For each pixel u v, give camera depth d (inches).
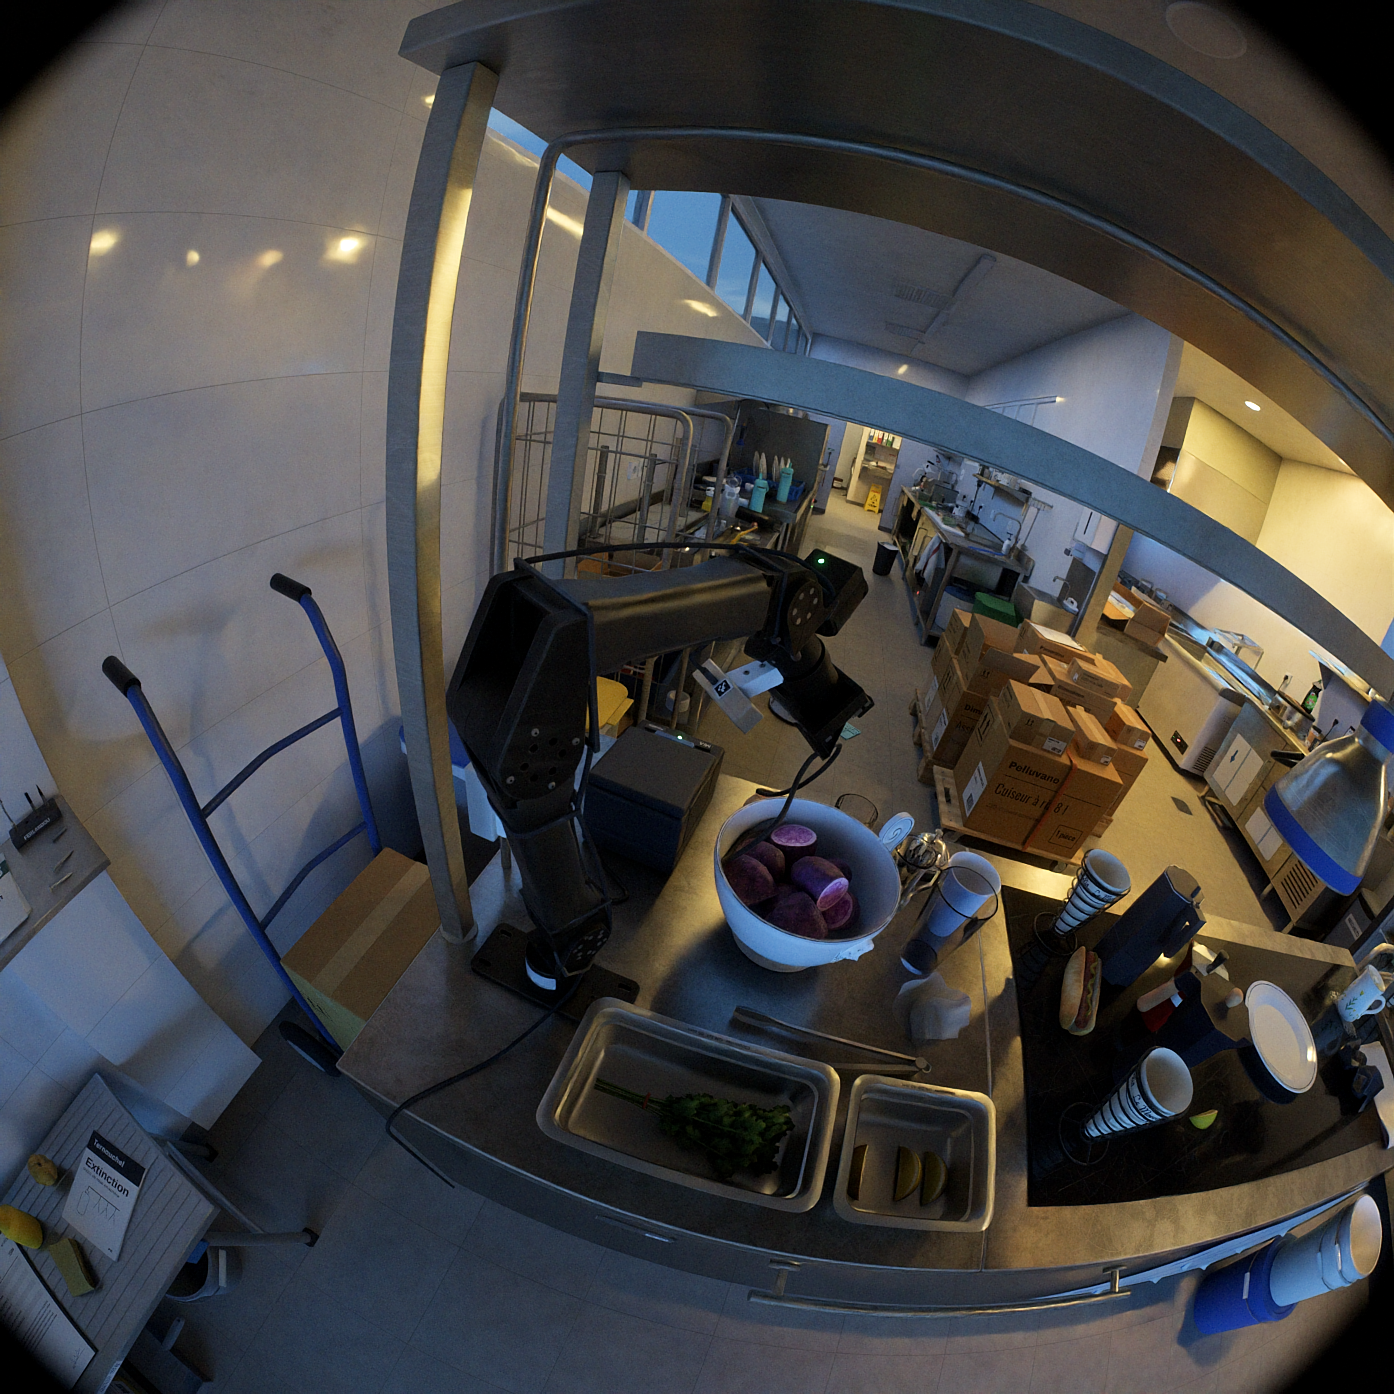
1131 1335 17.38
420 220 8.78
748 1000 23.43
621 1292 29.99
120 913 22.58
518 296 13.75
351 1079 16.81
